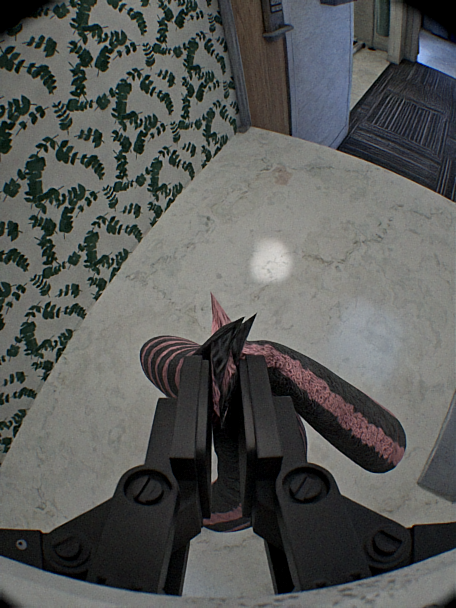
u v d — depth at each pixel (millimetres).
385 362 499
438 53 2452
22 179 358
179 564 58
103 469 496
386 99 1938
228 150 745
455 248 556
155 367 217
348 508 56
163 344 244
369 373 497
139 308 605
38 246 442
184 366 89
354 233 601
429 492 399
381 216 608
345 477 440
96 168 469
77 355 588
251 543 419
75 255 523
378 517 52
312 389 113
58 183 419
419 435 441
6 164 322
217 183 701
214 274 609
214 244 635
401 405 467
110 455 505
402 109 1870
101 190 504
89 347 590
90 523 52
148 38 380
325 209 632
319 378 117
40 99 307
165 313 593
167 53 435
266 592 377
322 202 640
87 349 589
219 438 100
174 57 454
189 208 683
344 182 656
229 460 109
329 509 51
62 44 272
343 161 682
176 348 208
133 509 51
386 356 502
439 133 1730
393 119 1820
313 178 670
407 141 1712
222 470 117
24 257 426
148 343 276
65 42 273
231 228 645
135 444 508
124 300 618
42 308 504
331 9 820
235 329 94
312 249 600
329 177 666
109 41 329
